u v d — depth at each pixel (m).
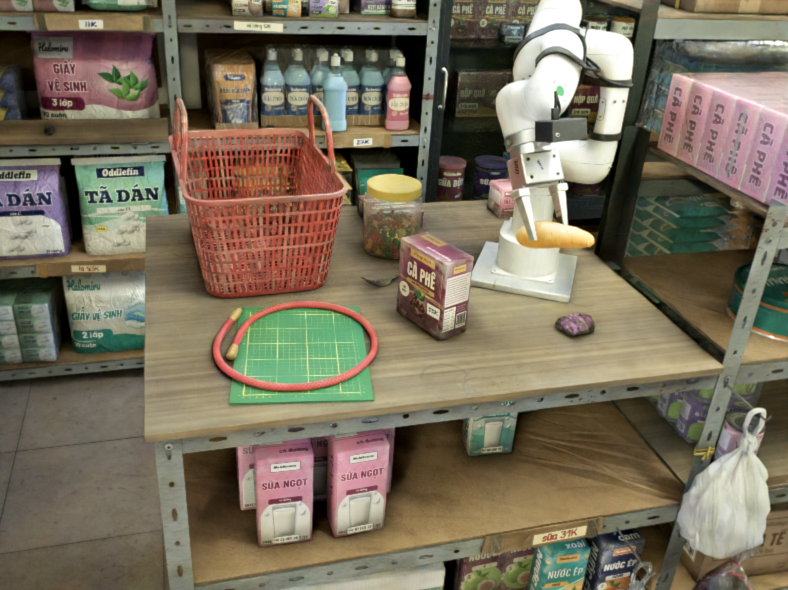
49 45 2.524
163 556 2.185
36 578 2.093
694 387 1.392
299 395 1.213
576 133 1.199
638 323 1.489
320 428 1.209
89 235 2.665
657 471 1.612
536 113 1.230
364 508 1.383
